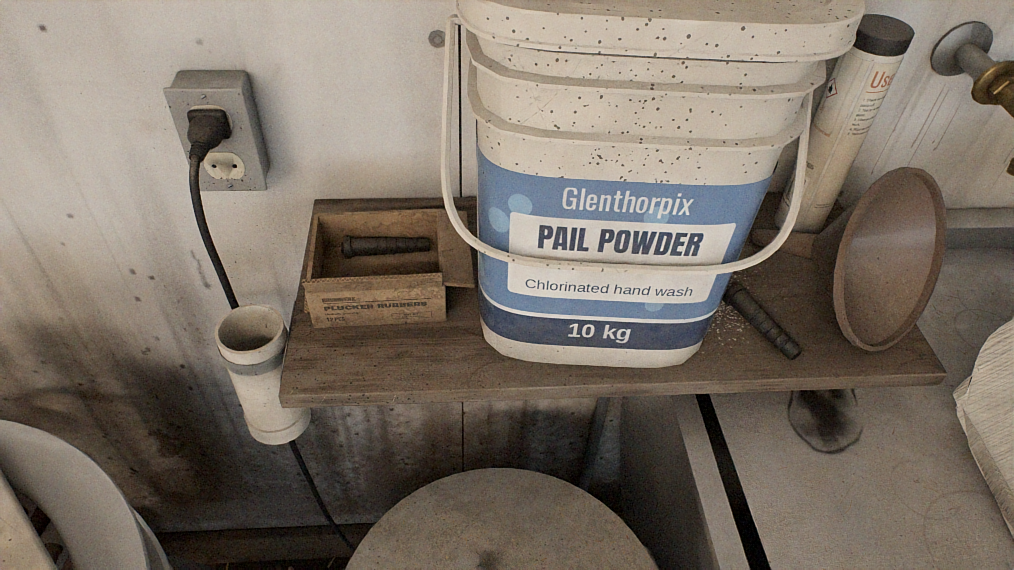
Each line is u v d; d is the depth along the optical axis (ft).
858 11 1.385
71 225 2.729
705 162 1.609
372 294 2.168
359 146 2.558
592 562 2.398
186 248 2.851
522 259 1.821
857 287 2.376
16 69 2.264
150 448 3.862
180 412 3.644
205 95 2.214
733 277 2.482
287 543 4.613
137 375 3.406
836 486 2.156
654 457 2.866
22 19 2.152
